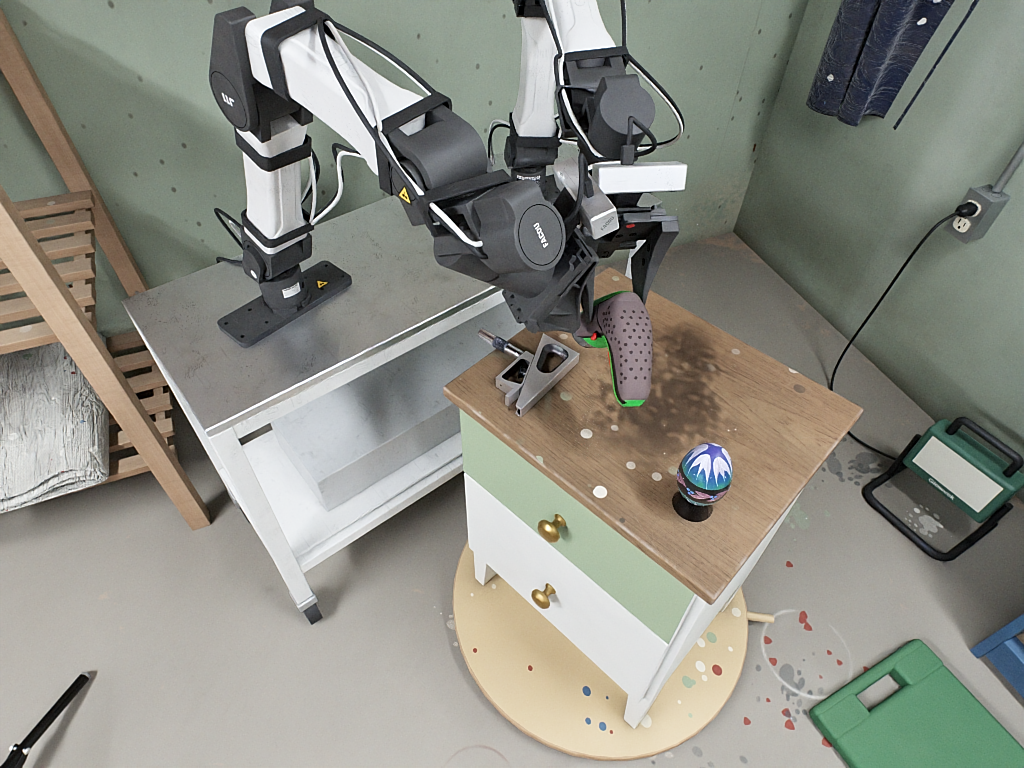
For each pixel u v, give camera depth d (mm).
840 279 1840
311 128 1431
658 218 694
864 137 1649
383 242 1115
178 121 1323
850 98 1529
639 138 674
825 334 1890
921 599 1373
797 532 1468
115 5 1160
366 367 970
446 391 874
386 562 1400
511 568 1095
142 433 1196
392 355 991
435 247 599
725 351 930
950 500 1419
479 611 1288
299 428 1230
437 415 1267
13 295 1443
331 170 1514
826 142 1759
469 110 1542
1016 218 1374
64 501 1485
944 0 1386
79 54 1189
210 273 1052
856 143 1675
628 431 832
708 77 1739
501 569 1132
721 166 1981
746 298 1988
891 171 1606
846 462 1596
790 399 873
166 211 1438
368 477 1244
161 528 1444
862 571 1410
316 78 582
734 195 2092
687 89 1739
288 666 1258
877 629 1329
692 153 1901
